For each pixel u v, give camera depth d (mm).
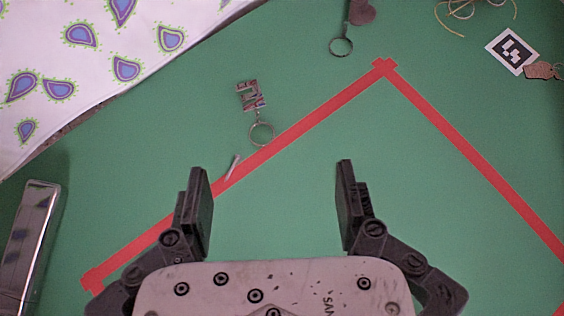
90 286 395
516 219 384
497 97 437
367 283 134
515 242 375
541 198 389
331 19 497
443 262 376
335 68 469
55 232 413
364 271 138
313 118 446
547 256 366
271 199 415
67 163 452
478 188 400
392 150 424
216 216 413
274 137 439
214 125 454
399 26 485
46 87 411
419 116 437
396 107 443
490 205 392
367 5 463
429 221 392
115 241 412
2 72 358
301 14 504
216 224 410
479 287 363
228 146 442
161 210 421
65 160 454
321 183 417
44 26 349
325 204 409
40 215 403
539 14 479
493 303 356
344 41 483
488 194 397
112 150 453
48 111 438
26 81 387
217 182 427
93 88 454
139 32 428
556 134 414
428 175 410
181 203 195
